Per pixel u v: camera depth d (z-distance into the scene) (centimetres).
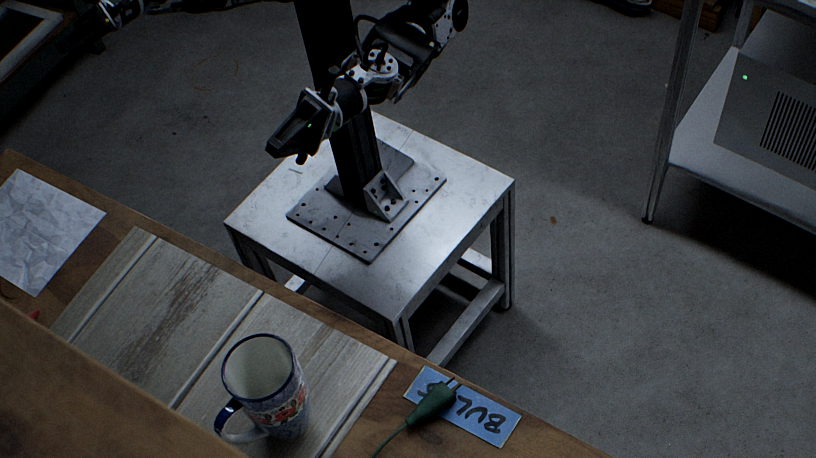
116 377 36.1
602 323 204.4
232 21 250.0
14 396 35.8
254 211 160.4
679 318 205.0
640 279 209.2
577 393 197.3
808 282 209.4
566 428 194.0
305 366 103.3
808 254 212.8
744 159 196.2
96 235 112.0
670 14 247.8
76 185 115.9
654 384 198.2
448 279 209.3
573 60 239.6
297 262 155.5
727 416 195.1
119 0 105.3
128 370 103.4
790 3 134.5
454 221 158.7
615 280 209.1
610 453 191.6
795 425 194.2
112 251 110.6
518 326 204.1
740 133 190.1
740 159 196.1
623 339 202.7
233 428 100.2
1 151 231.4
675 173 222.5
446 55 240.6
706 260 211.6
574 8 249.4
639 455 191.4
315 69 126.6
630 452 191.7
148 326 105.8
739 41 210.5
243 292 107.5
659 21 247.3
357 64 99.3
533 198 218.9
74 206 114.2
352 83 97.5
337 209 158.9
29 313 104.8
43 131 233.8
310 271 154.7
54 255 110.8
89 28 103.2
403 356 103.9
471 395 101.7
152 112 234.5
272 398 85.9
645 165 223.5
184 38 247.6
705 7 238.3
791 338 203.1
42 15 224.6
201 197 220.7
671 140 186.7
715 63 240.0
